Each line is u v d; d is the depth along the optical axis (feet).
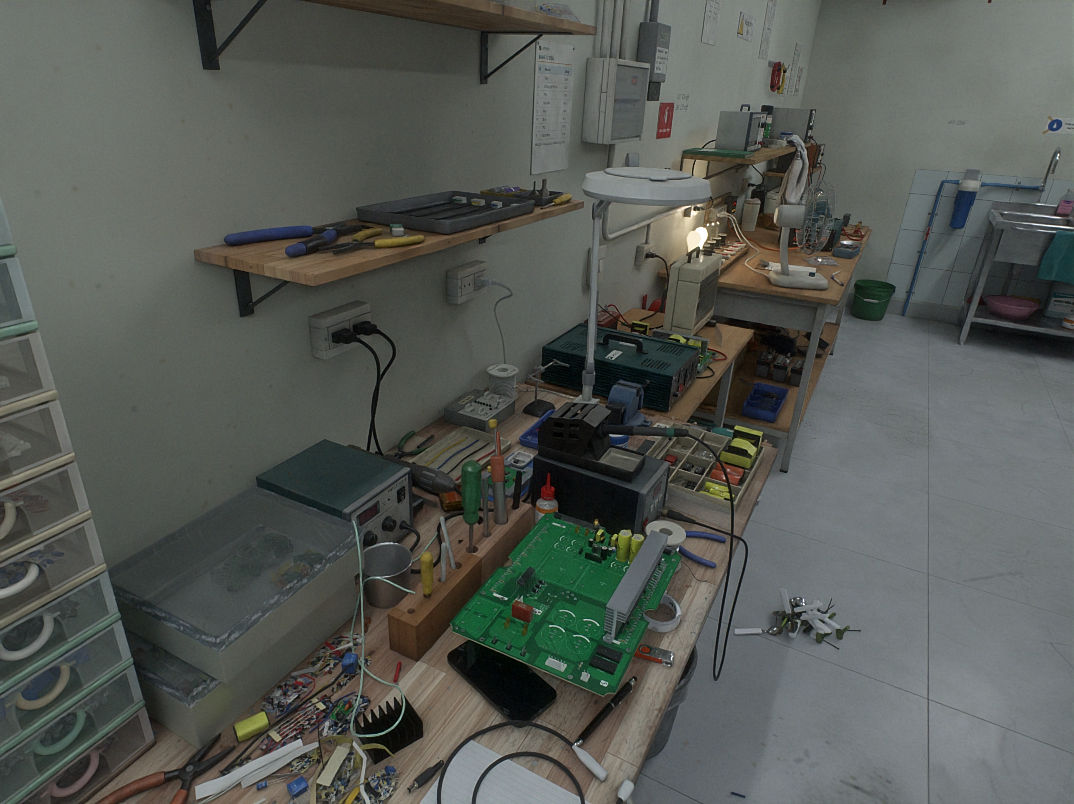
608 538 3.387
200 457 3.277
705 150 8.608
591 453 3.914
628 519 3.688
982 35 14.154
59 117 2.405
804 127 11.525
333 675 2.842
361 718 2.657
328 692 2.763
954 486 9.289
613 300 7.896
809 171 14.655
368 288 4.061
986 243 15.226
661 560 3.245
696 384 6.290
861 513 8.581
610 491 3.684
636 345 6.193
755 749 5.410
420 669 2.889
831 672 6.172
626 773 2.489
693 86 8.636
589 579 3.097
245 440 3.500
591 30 4.268
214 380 3.243
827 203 8.044
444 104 4.287
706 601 3.352
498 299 5.489
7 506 1.881
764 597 7.059
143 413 2.958
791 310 8.698
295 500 3.374
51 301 2.523
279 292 3.466
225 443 3.390
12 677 1.997
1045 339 15.423
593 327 5.198
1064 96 13.885
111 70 2.519
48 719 2.119
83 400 2.714
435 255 4.583
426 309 4.638
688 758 5.312
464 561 3.239
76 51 2.404
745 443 4.469
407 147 4.072
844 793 5.101
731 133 8.838
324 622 2.979
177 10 2.680
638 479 3.703
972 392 12.380
